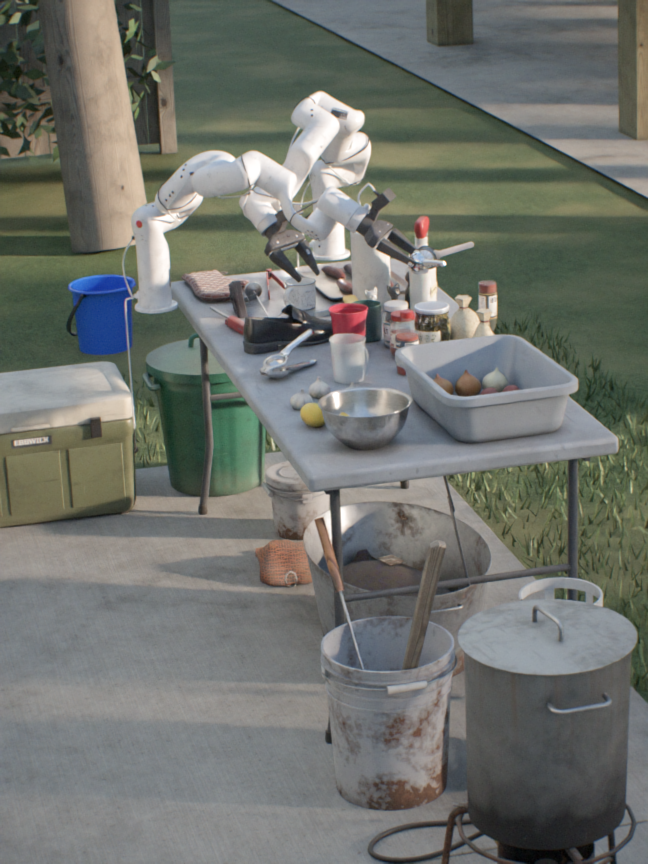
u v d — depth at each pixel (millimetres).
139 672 5533
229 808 4823
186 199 5963
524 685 3823
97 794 4905
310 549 5710
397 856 4588
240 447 6699
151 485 6870
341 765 4813
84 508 6578
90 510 6585
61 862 4609
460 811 4127
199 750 5102
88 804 4860
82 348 8336
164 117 11959
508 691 3844
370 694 4673
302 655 5598
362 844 4644
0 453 6441
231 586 6057
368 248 5960
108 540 6428
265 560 6080
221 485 6731
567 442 4918
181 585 6077
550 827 3918
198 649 5657
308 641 5680
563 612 4027
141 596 6011
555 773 3877
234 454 6698
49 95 11839
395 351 5574
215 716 5274
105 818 4794
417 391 5156
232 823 4755
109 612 5912
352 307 5653
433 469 4842
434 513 5811
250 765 5020
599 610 4043
